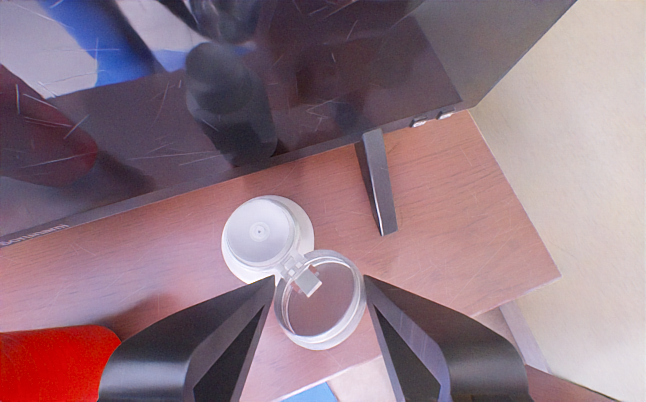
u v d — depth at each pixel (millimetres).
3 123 97
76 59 85
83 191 153
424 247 248
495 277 244
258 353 215
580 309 543
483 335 70
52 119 102
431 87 179
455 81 182
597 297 502
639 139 375
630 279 440
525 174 567
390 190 233
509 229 258
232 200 251
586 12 387
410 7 111
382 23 114
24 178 127
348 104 163
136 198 183
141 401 59
